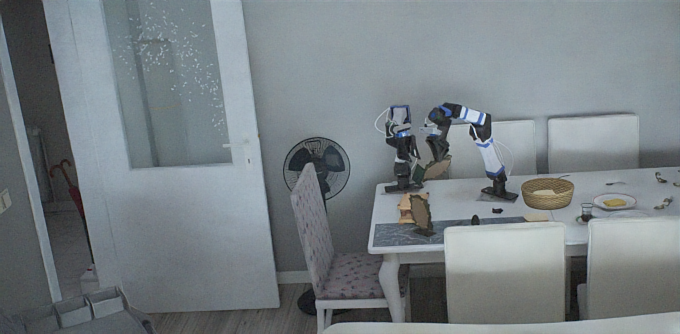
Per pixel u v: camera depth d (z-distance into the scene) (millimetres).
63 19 4762
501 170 4387
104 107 4857
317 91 5091
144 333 2982
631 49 4853
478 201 4429
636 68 4885
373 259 4598
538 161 5113
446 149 4099
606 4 4784
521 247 3589
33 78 6825
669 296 3638
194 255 5112
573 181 4571
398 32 4935
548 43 4882
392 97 5063
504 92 4996
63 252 6326
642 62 4871
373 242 4063
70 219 6958
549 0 4804
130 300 5308
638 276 3610
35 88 6851
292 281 5498
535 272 3636
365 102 5087
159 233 5085
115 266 5226
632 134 4882
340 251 5417
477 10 4856
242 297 5177
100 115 4875
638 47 4846
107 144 4929
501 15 4854
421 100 5054
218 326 5057
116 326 3056
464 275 3666
